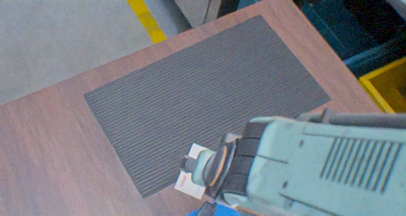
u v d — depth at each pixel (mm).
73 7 1796
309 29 791
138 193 663
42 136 700
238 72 749
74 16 1777
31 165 680
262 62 758
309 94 732
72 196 660
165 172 674
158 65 753
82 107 722
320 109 724
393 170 179
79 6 1798
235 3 1382
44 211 650
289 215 264
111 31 1748
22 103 724
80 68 1675
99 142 697
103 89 733
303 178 233
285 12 807
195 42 777
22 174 674
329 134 230
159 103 723
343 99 733
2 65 1678
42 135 701
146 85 737
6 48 1710
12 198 658
